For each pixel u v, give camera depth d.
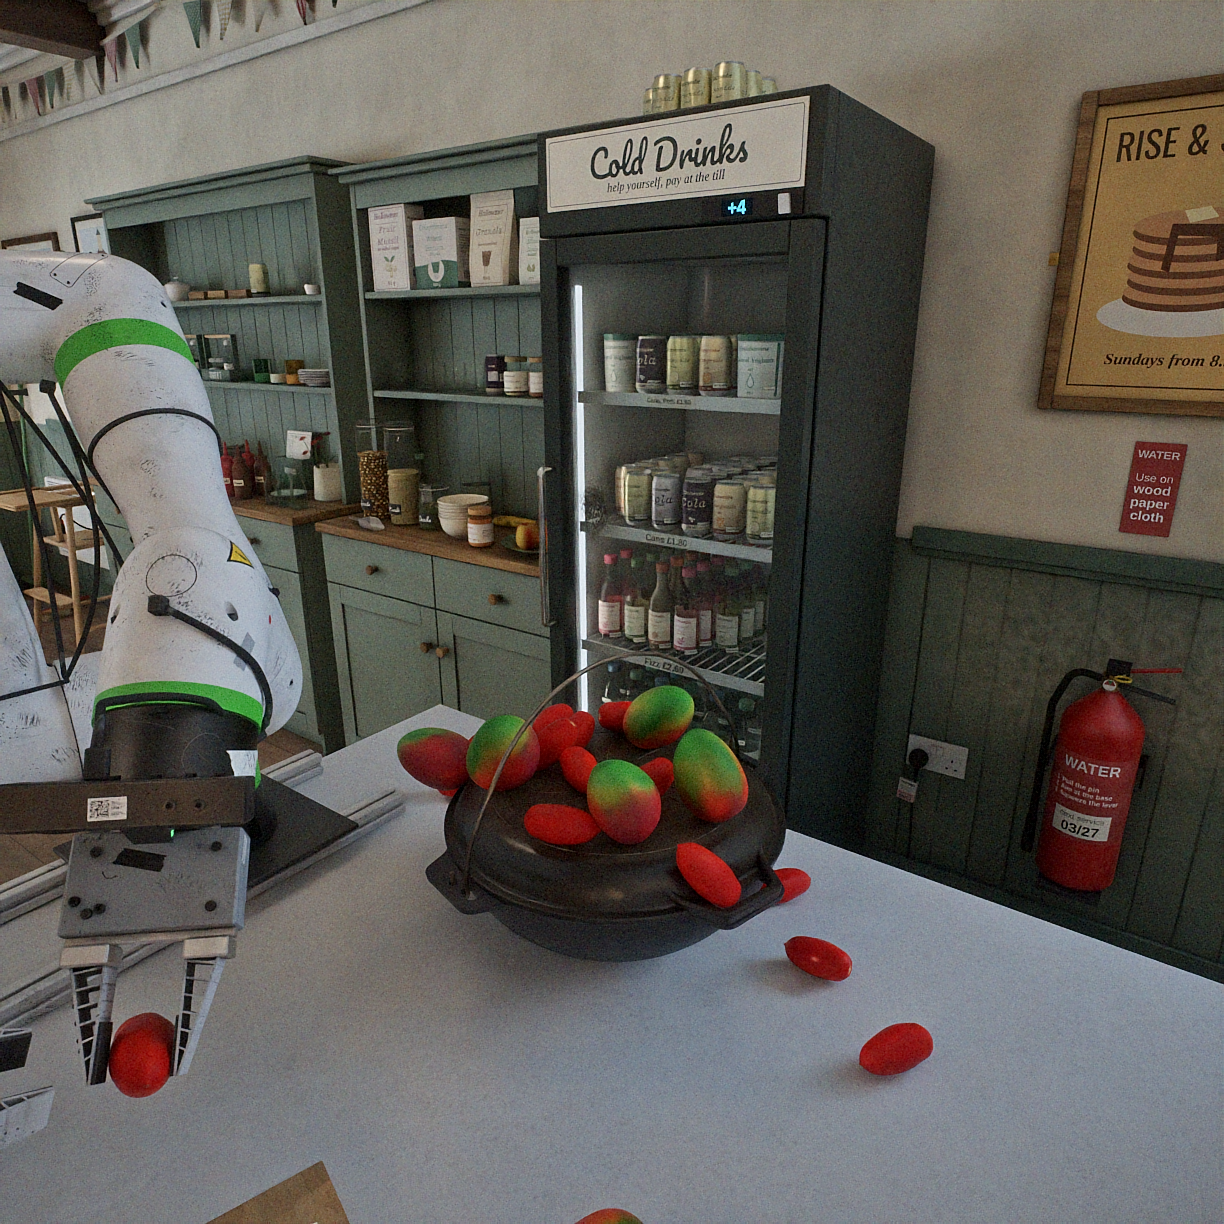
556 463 1.814
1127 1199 0.620
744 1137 0.672
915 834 2.238
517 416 2.644
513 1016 0.793
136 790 0.454
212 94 3.128
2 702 0.802
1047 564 1.864
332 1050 0.755
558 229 1.664
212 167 3.240
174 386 0.784
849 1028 0.777
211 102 3.143
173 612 0.542
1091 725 1.750
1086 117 1.609
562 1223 0.607
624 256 1.588
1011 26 1.658
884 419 1.803
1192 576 1.709
